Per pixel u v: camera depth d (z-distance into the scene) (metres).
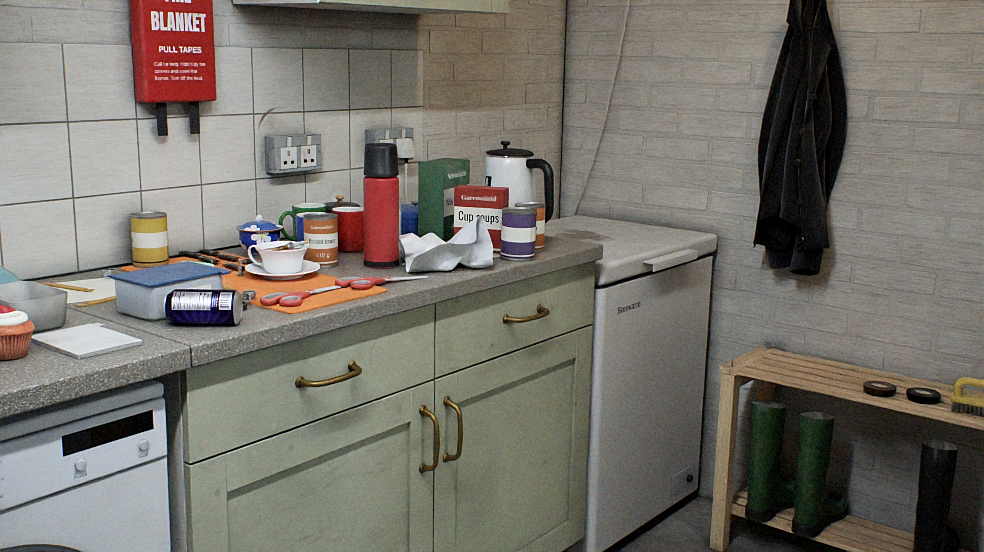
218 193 2.368
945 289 2.725
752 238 3.039
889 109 2.742
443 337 2.153
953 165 2.667
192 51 2.212
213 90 2.267
